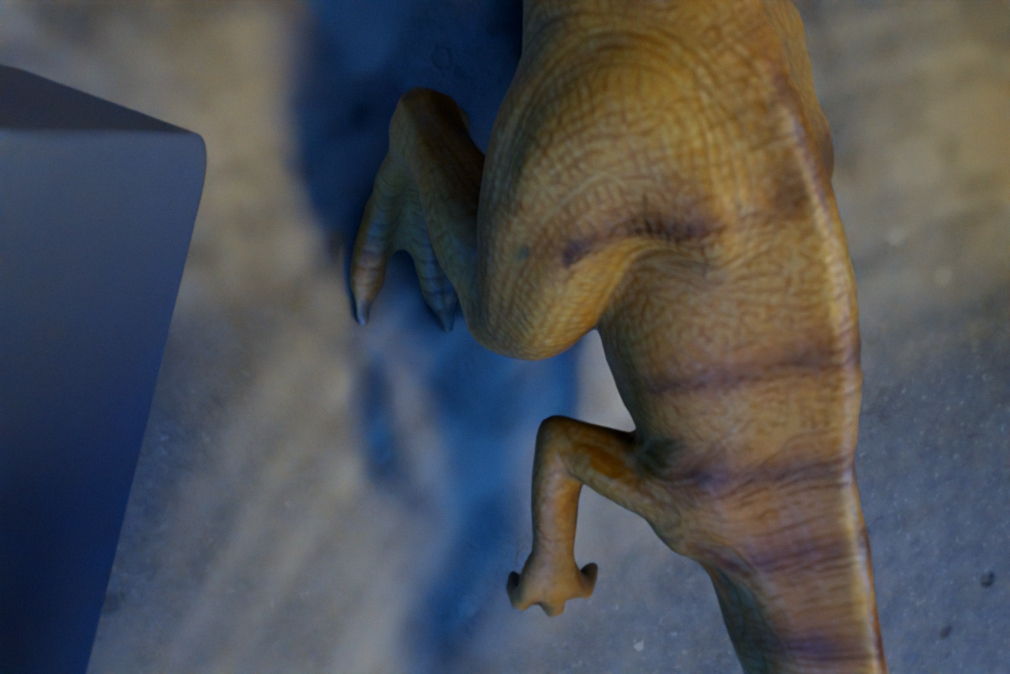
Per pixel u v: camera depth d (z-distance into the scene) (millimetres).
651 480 157
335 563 221
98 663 211
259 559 216
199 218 199
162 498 208
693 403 147
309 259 206
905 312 249
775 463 148
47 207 57
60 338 64
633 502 159
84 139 58
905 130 239
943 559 267
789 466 148
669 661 250
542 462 167
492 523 229
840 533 149
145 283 74
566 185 141
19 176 53
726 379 144
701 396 146
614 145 136
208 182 198
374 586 224
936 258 248
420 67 206
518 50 211
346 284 209
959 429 261
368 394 215
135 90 191
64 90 71
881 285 245
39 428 66
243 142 199
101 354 71
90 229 63
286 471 214
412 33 204
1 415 60
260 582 217
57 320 63
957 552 268
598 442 164
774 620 153
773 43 132
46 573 76
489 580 232
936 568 267
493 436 225
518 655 238
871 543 260
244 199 201
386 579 224
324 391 212
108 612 209
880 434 254
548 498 168
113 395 76
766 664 155
